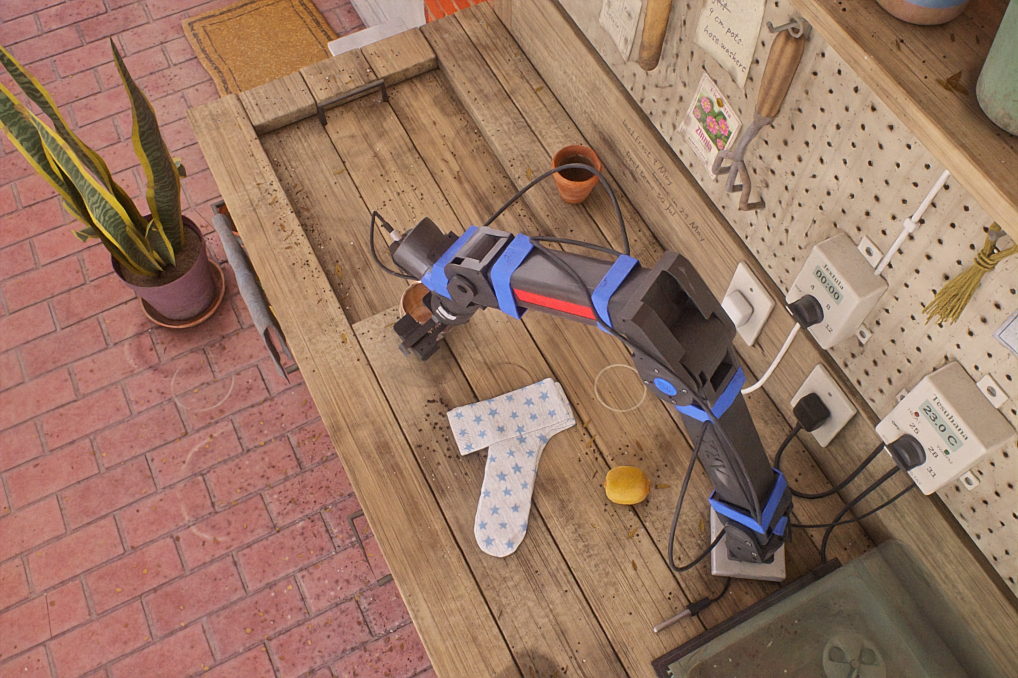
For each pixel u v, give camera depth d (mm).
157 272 2095
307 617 1919
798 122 907
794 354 1086
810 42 840
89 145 2533
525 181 1360
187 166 2494
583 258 853
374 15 2602
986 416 807
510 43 1496
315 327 1245
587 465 1146
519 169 1371
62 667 1874
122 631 1907
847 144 852
